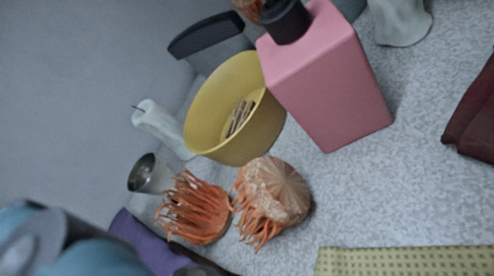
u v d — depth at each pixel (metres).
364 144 0.275
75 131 0.440
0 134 0.374
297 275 0.250
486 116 0.202
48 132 0.414
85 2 0.442
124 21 0.489
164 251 0.305
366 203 0.245
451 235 0.197
